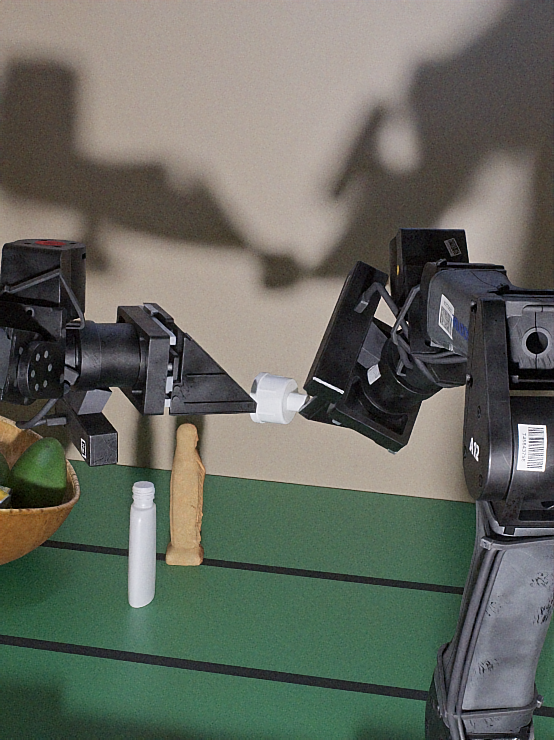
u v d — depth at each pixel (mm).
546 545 825
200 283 1821
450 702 900
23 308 1113
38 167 1817
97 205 1817
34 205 1833
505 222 1726
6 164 1824
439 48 1683
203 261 1812
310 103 1730
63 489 1602
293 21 1706
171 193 1794
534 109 1682
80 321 1173
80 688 1321
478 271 995
